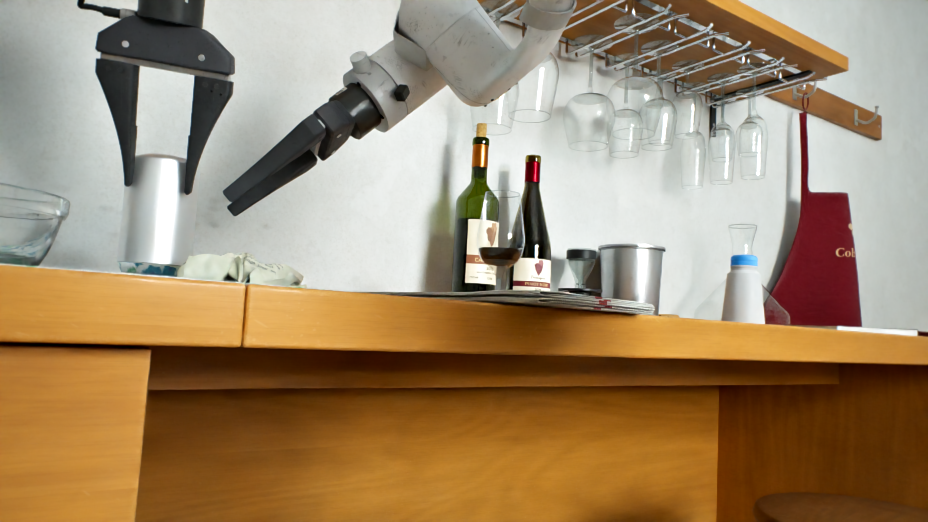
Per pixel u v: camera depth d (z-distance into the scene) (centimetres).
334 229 109.5
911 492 124.4
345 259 110.3
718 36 131.8
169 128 96.1
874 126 210.7
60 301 36.0
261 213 102.9
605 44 131.6
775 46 135.5
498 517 122.4
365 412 108.6
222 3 101.1
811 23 195.9
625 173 148.7
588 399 136.2
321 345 44.0
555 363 94.8
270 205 103.8
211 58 59.4
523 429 126.6
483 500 120.7
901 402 127.3
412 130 118.6
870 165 211.7
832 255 174.8
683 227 159.0
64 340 36.0
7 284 34.7
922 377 124.8
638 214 150.5
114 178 91.8
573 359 96.8
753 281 98.9
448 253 121.6
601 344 58.3
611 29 132.0
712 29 129.3
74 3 90.1
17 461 37.0
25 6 87.0
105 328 37.1
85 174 89.9
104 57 58.9
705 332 66.4
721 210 167.6
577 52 142.2
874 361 85.0
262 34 104.3
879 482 129.1
